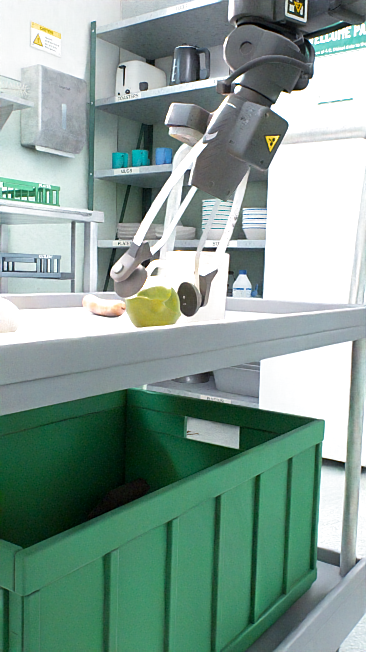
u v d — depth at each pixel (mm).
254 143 616
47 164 3016
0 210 2083
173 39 3138
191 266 801
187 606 709
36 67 2782
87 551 554
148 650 654
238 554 799
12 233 2886
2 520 974
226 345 623
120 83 3141
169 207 1280
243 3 622
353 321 910
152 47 3261
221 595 757
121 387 497
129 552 615
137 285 649
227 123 629
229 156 639
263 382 2397
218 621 756
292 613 932
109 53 3283
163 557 663
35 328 718
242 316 1036
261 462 816
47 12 2945
